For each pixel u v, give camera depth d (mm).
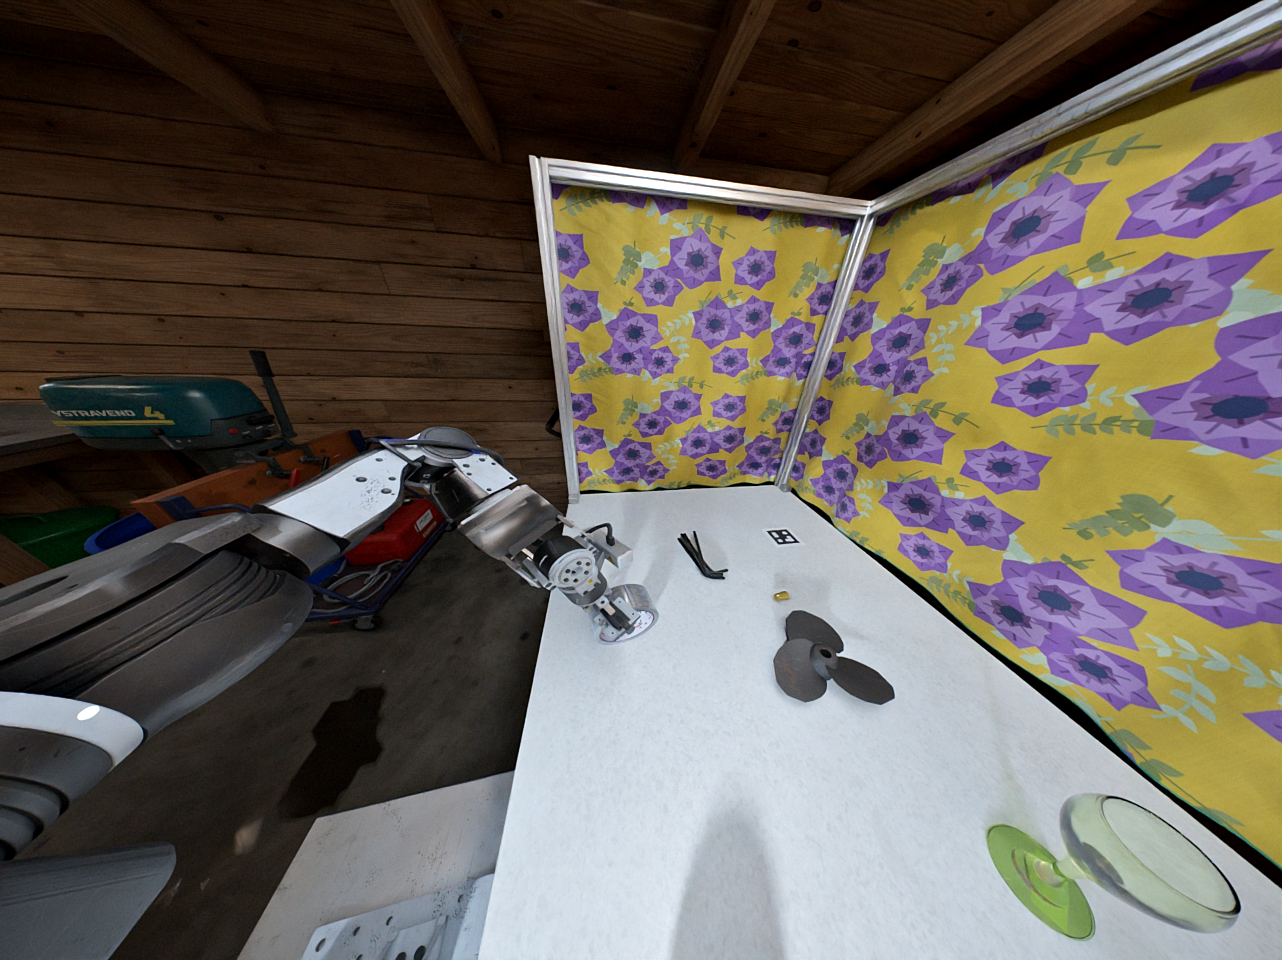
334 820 458
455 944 364
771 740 368
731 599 570
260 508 207
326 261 1121
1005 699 421
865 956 239
